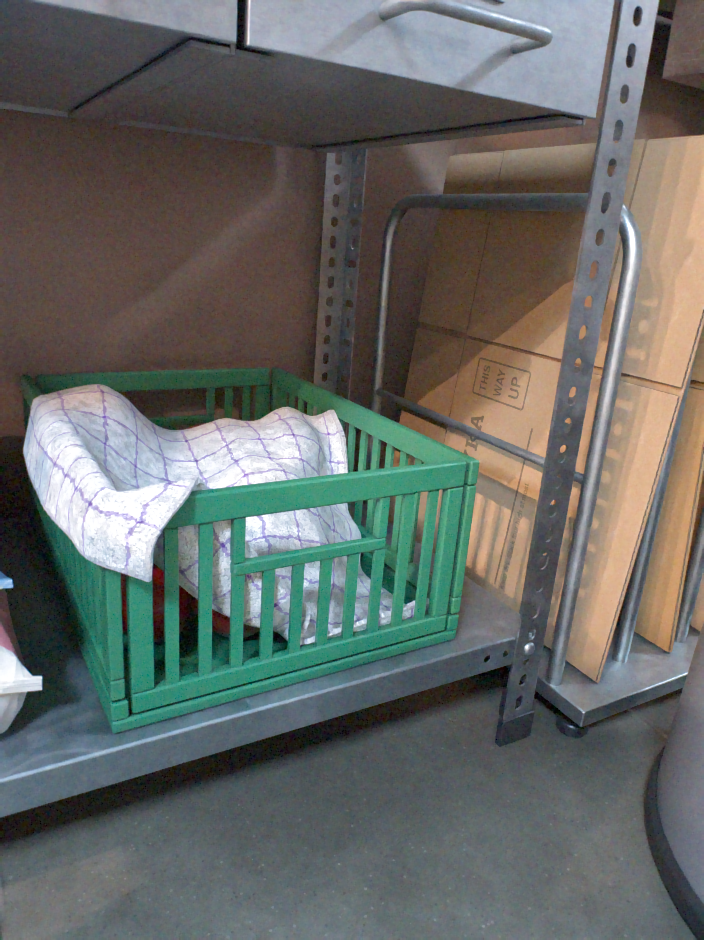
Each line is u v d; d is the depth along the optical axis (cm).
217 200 84.3
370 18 40.6
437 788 62.7
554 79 48.1
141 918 48.9
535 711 74.2
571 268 73.9
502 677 79.6
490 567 84.1
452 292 90.7
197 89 50.3
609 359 60.6
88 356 82.5
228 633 56.9
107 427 62.2
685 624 79.5
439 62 43.6
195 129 76.9
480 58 44.9
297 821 58.0
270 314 92.1
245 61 40.4
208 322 88.4
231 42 37.5
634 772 66.5
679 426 67.4
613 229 55.0
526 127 55.4
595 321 57.1
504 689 77.4
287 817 58.3
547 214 76.9
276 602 53.3
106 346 83.2
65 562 61.3
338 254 91.8
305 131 71.4
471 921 50.6
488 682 78.4
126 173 78.5
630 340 67.7
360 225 88.4
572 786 64.2
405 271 100.1
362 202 87.5
